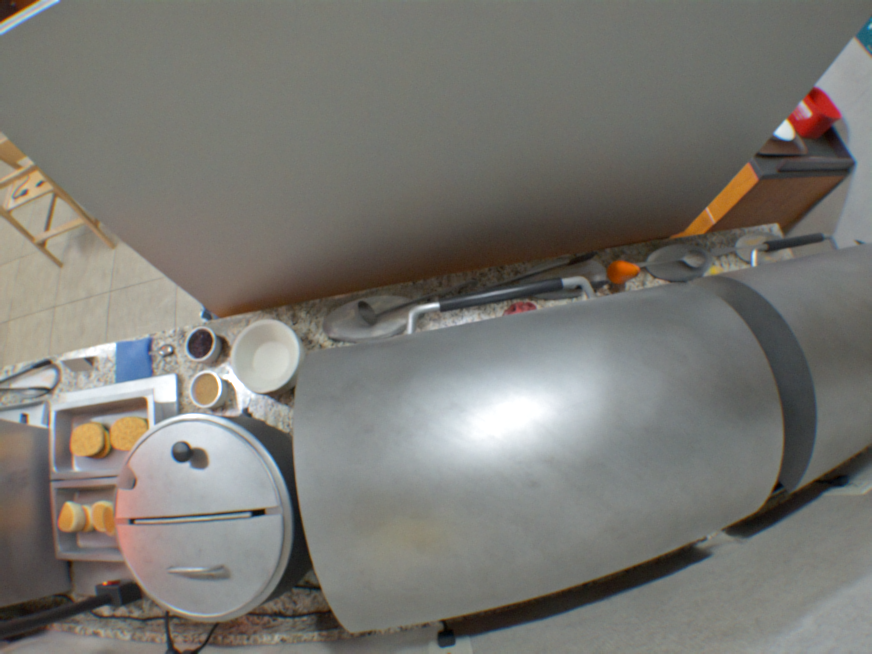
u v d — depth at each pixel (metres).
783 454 0.501
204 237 0.701
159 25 0.332
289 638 0.621
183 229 0.662
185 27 0.347
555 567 0.419
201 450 0.539
